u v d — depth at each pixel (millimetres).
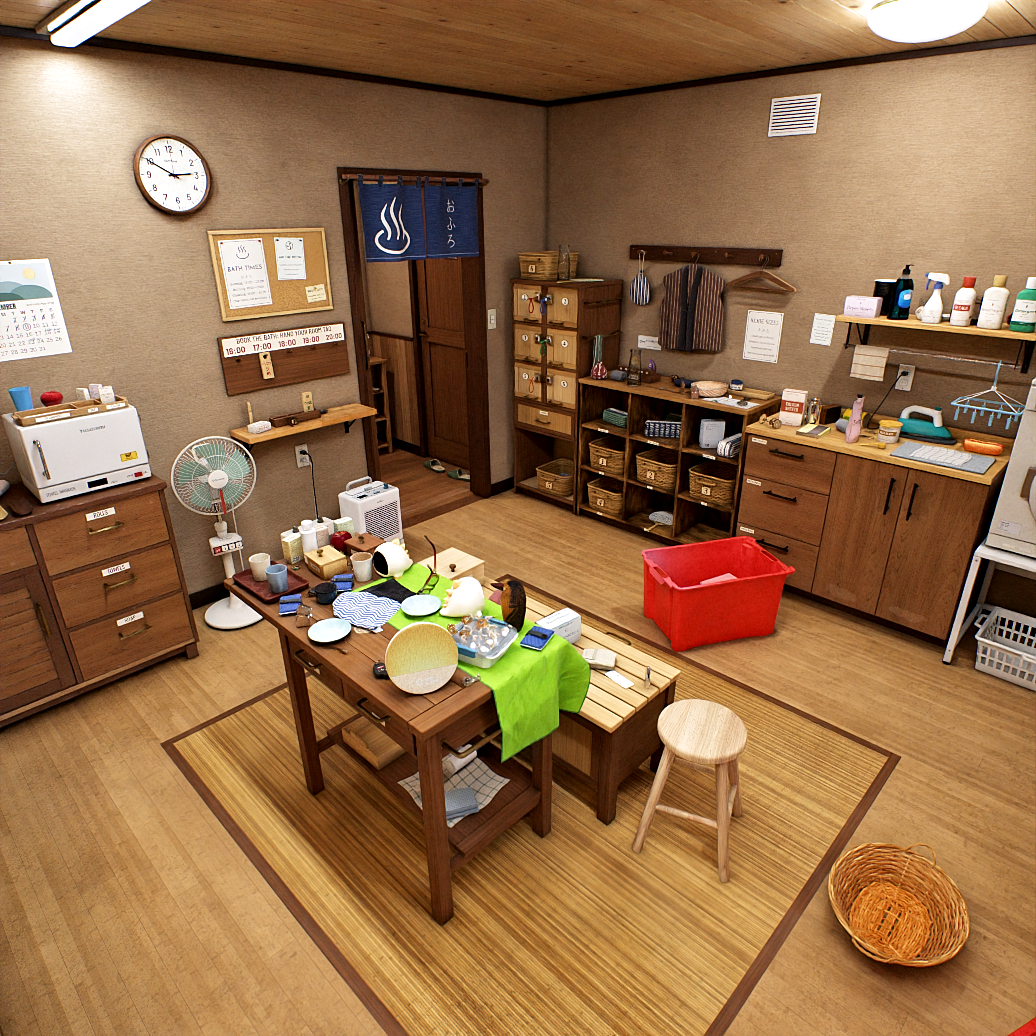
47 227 2583
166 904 1953
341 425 3775
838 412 3383
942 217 2948
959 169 2853
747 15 2353
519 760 2478
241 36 2562
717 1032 1633
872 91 2985
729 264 3684
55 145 2528
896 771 2404
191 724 2659
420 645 1654
